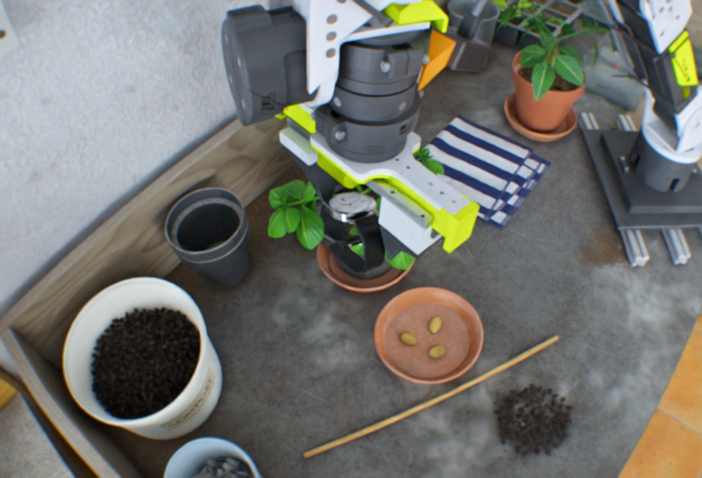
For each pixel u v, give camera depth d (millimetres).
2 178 407
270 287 615
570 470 469
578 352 547
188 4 481
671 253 610
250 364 557
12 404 480
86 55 419
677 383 1350
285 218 495
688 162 575
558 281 603
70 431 399
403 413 513
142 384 484
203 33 519
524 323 573
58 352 529
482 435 500
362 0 231
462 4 802
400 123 319
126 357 503
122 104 488
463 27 349
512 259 625
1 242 438
